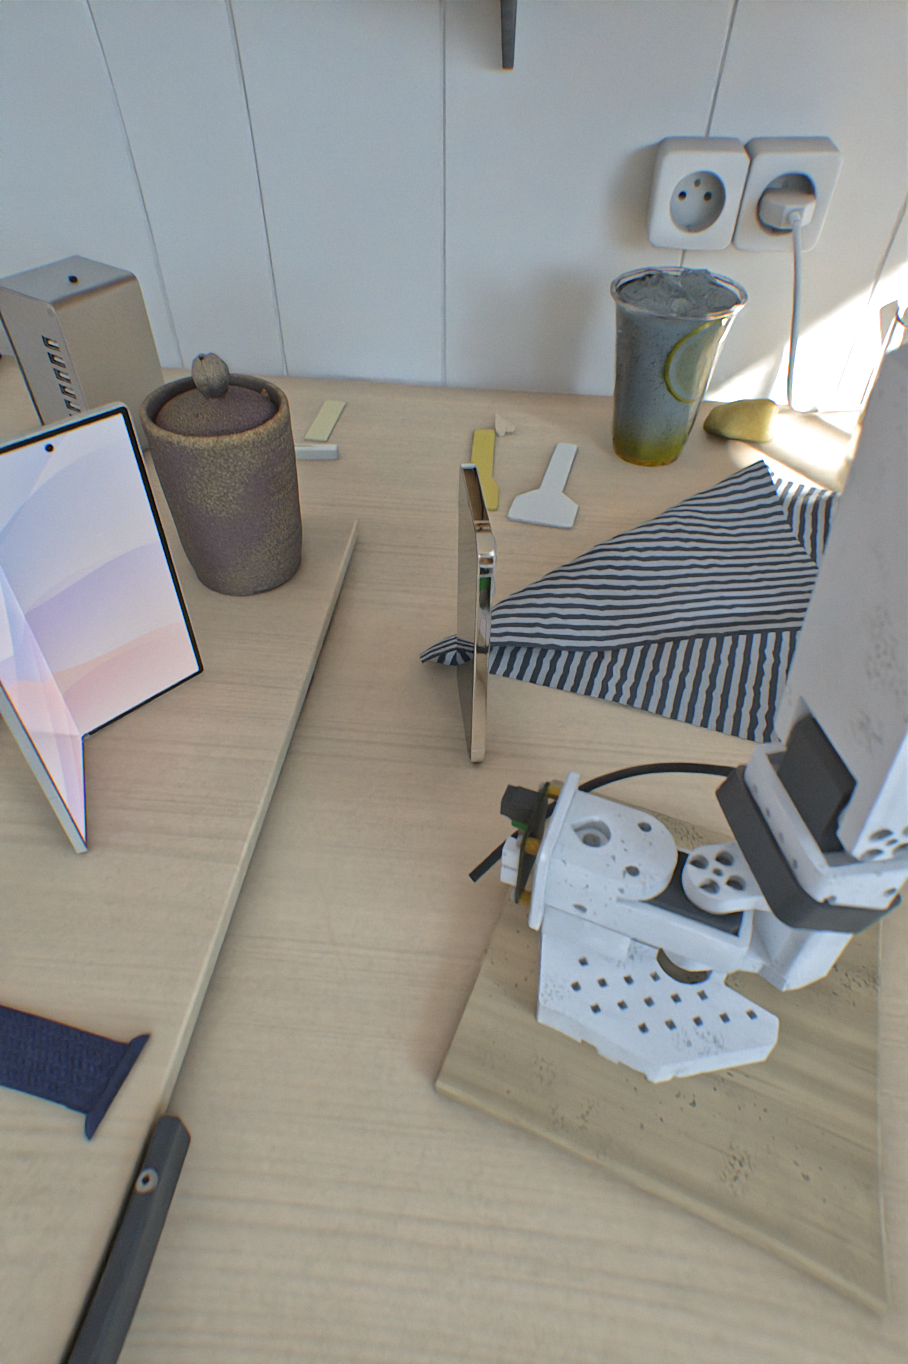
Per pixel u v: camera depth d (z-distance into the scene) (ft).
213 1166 0.998
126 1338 0.900
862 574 0.709
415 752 1.457
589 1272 0.933
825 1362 0.900
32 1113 0.989
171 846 1.247
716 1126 1.007
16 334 1.963
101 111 2.174
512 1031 1.080
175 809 1.295
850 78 1.992
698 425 2.346
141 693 1.432
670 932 0.990
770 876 0.898
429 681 1.587
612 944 1.076
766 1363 0.895
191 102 2.135
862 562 0.706
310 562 1.764
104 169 2.259
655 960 1.101
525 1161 1.005
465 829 1.341
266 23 2.017
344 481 2.107
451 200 2.220
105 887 1.197
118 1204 0.926
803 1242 0.932
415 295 2.394
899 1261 0.957
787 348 2.403
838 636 0.764
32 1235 0.911
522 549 1.908
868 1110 1.026
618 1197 0.982
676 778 1.426
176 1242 0.949
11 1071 1.008
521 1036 1.076
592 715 1.529
